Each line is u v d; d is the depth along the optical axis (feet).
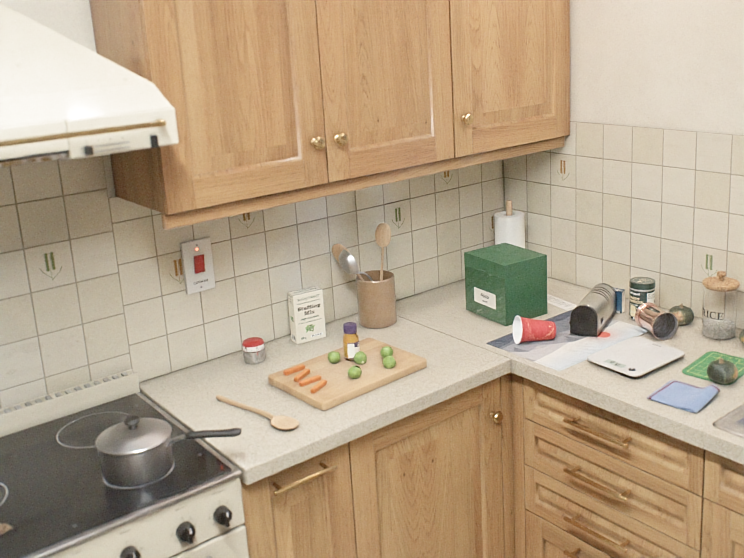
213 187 6.571
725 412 6.455
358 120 7.365
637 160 8.585
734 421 6.295
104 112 5.419
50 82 5.306
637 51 8.370
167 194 6.338
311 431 6.498
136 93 5.582
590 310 7.954
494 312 8.537
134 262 7.336
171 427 6.674
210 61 6.395
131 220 7.261
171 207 6.375
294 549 6.558
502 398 7.840
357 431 6.610
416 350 7.943
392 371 7.329
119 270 7.261
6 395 6.823
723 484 6.312
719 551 6.428
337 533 6.809
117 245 7.216
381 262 8.734
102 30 6.670
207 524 5.921
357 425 6.600
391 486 7.117
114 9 6.401
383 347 7.588
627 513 7.080
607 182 8.931
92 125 5.363
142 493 5.754
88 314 7.150
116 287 7.270
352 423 6.591
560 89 8.968
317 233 8.518
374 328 8.549
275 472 6.168
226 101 6.531
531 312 8.580
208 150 6.499
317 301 8.278
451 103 8.012
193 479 5.897
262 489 6.271
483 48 8.170
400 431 7.079
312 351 8.050
